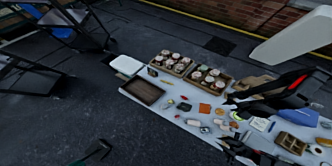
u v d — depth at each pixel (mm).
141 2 2635
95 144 1172
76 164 840
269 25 1867
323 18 1010
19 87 1330
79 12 1330
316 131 639
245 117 390
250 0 1695
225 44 1984
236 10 1912
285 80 434
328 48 1747
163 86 774
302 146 576
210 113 684
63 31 2064
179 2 2304
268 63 1736
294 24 1255
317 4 1469
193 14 2391
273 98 326
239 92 609
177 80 799
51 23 1222
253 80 671
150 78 805
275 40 1388
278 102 315
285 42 1348
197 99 729
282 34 1314
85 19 1282
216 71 709
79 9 1361
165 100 723
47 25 1212
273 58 1617
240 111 406
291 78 407
